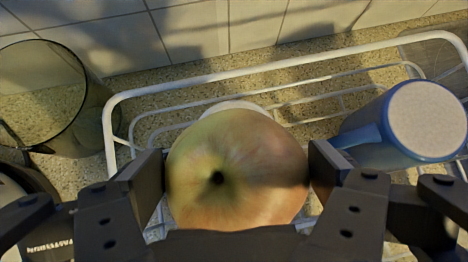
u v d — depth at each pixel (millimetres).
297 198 108
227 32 318
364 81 362
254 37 341
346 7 322
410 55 368
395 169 263
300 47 372
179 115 346
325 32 367
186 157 115
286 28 337
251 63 365
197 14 277
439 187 74
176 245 59
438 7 369
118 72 350
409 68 364
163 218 297
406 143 221
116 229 56
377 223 53
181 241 60
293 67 365
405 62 286
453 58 370
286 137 112
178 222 115
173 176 117
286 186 103
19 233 69
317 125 347
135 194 95
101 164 330
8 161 316
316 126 347
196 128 119
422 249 79
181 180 115
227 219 104
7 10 222
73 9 236
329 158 101
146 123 343
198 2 260
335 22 349
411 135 222
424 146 220
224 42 337
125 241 52
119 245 51
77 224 59
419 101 229
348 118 305
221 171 115
